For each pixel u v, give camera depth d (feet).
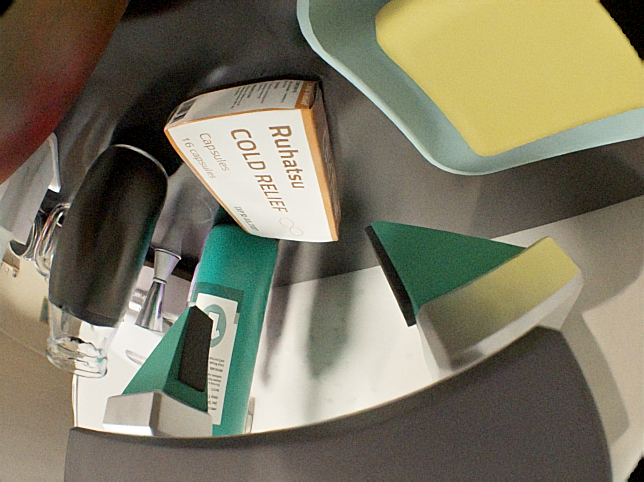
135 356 1.234
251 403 1.289
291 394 1.012
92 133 0.356
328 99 0.283
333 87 0.263
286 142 0.280
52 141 0.334
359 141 0.345
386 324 0.736
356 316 0.858
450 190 0.396
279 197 0.402
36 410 3.334
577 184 0.244
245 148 0.299
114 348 1.241
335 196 0.445
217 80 0.266
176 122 0.268
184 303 1.351
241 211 0.469
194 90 0.282
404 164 0.369
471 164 0.249
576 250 0.310
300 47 0.214
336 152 0.378
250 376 0.628
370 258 0.776
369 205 0.504
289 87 0.247
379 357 0.712
